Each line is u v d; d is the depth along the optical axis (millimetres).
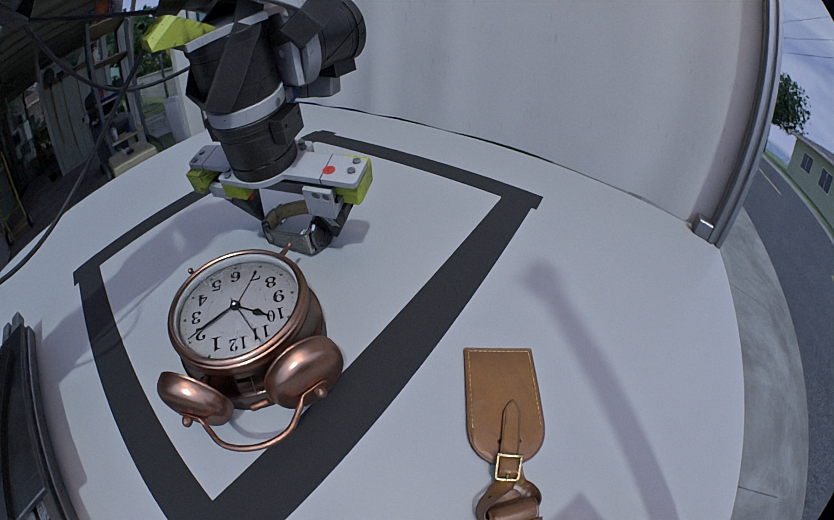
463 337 231
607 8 281
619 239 324
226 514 125
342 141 518
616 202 390
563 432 169
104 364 186
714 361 186
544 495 139
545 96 428
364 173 226
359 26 185
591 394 187
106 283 260
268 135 191
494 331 234
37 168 3665
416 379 205
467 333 233
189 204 376
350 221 340
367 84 608
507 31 397
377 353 220
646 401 175
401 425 180
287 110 189
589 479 141
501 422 175
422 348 223
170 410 171
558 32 353
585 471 146
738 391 155
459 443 170
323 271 282
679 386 178
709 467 116
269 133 191
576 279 275
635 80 318
